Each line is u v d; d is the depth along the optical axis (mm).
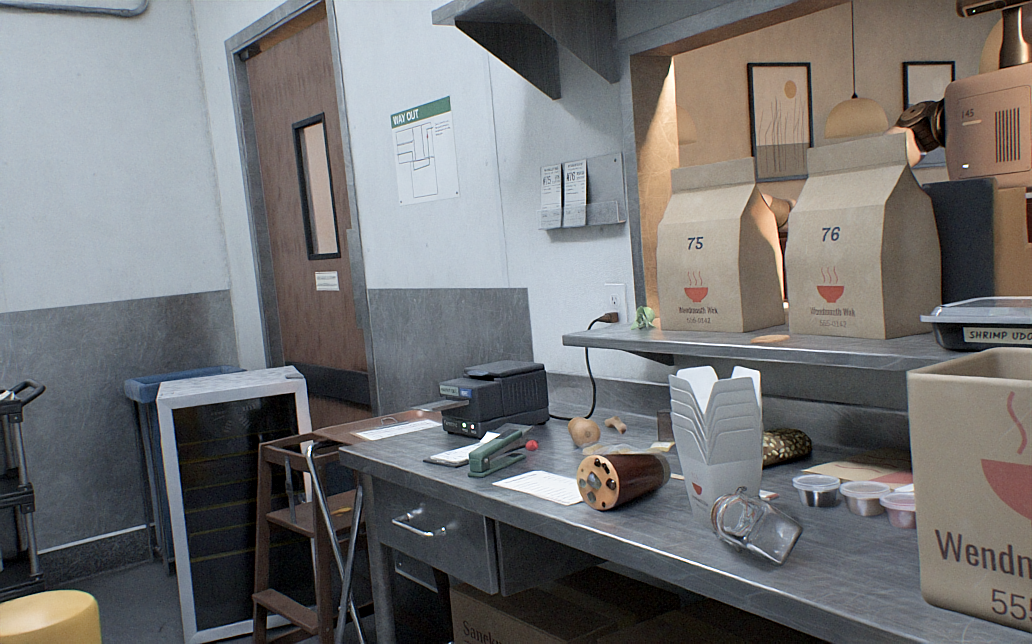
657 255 1917
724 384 1304
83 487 4185
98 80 4172
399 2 2881
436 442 2100
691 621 1744
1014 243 1582
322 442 2611
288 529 3079
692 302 1856
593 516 1470
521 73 2264
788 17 1877
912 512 1295
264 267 4146
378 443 2148
